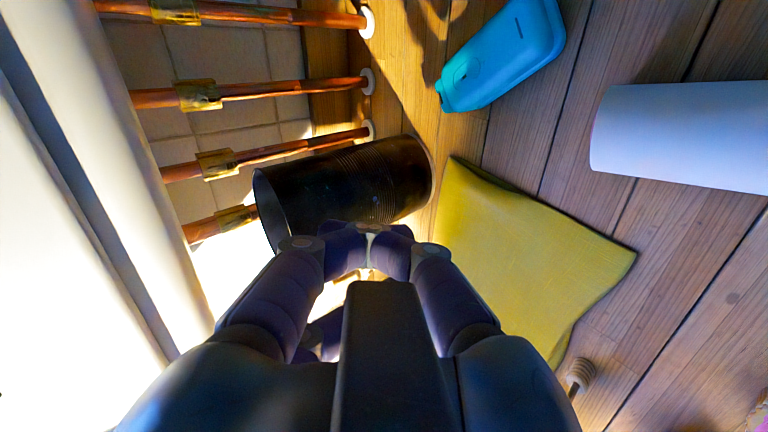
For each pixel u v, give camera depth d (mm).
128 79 287
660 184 208
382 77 392
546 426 57
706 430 232
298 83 341
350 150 319
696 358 223
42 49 86
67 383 113
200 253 395
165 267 131
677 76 185
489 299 362
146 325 129
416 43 332
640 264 232
